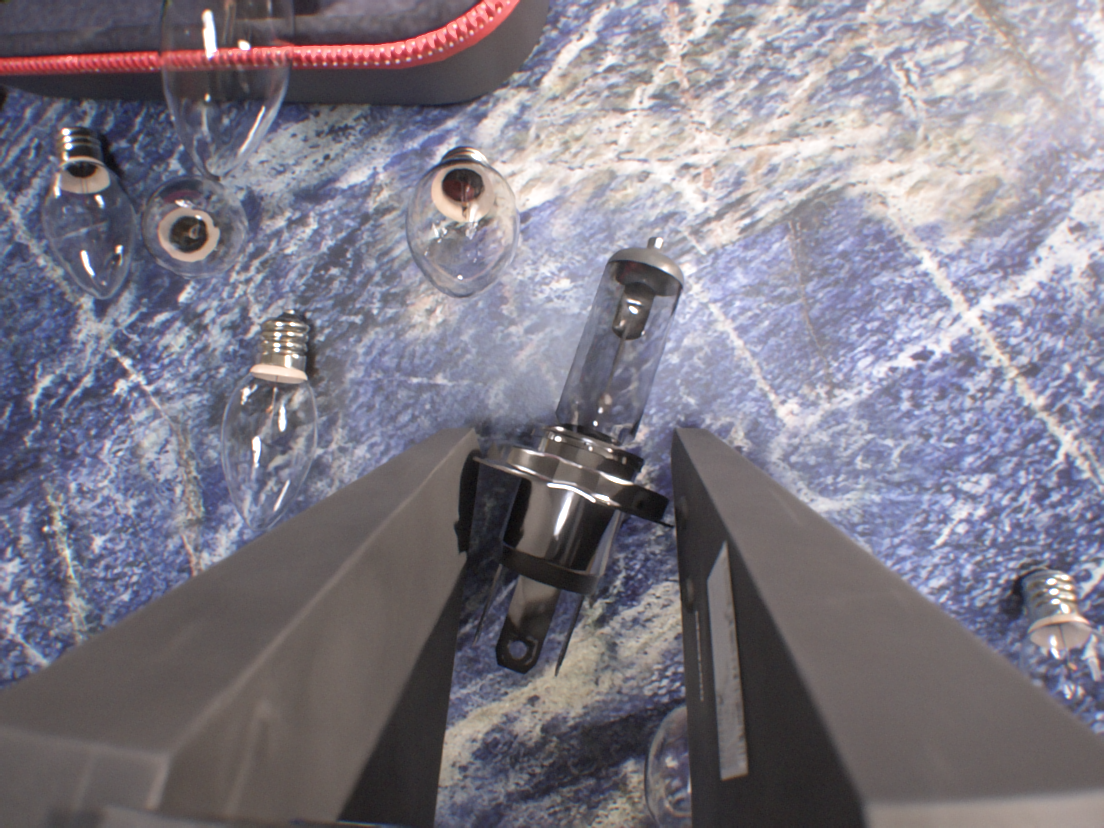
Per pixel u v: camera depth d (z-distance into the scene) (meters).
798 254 0.132
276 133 0.145
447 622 0.104
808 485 0.137
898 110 0.124
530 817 0.158
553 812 0.157
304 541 0.069
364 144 0.142
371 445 0.151
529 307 0.141
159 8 0.111
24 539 0.172
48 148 0.155
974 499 0.132
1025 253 0.124
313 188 0.145
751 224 0.132
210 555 0.162
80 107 0.152
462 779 0.160
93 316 0.159
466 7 0.098
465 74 0.118
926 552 0.135
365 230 0.145
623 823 0.155
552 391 0.143
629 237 0.136
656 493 0.111
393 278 0.145
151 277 0.154
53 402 0.164
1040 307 0.125
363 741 0.066
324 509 0.080
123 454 0.162
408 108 0.140
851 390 0.133
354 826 0.072
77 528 0.168
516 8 0.107
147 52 0.109
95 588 0.170
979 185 0.124
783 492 0.083
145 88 0.131
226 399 0.155
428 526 0.094
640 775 0.152
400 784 0.078
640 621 0.147
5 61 0.109
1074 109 0.118
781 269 0.132
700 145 0.132
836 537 0.067
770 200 0.131
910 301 0.129
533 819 0.158
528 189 0.138
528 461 0.108
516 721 0.155
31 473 0.168
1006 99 0.120
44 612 0.174
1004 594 0.134
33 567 0.173
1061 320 0.125
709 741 0.078
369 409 0.150
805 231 0.131
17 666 0.179
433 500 0.096
